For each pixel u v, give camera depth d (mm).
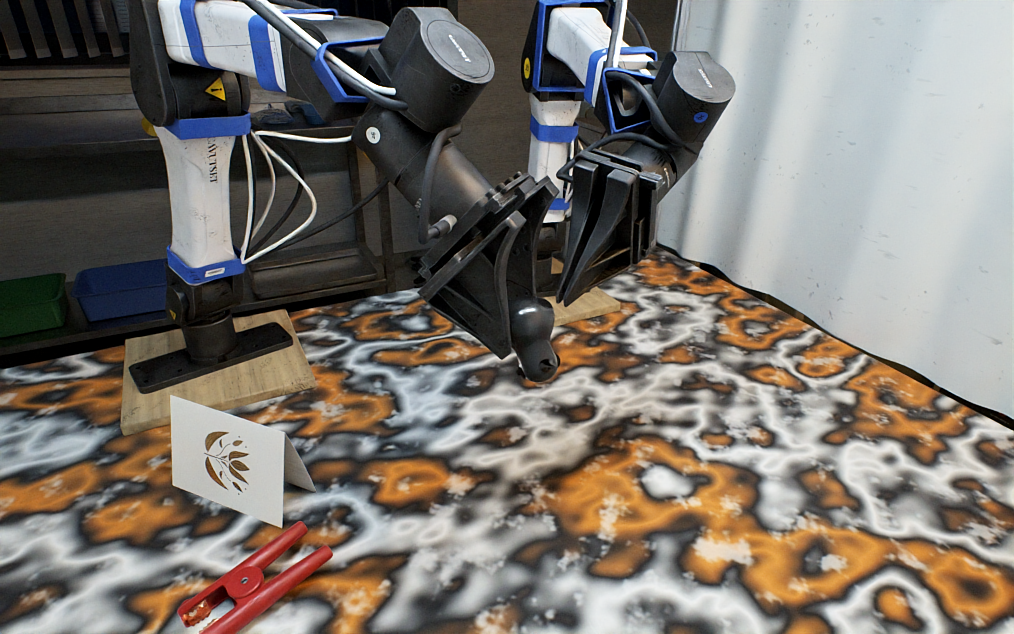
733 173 1122
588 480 667
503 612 522
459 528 602
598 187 517
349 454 692
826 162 950
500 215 455
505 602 530
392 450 701
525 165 3419
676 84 497
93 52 2347
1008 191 737
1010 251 746
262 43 465
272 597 507
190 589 532
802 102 959
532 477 669
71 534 581
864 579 563
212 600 518
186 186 647
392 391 804
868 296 914
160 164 2568
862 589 553
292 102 2442
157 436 710
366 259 2780
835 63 906
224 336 800
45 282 2315
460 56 393
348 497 634
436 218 448
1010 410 794
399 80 402
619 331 967
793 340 959
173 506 616
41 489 631
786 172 1013
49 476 648
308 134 2190
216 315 792
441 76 383
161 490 635
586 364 877
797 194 1011
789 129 986
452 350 900
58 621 502
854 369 888
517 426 747
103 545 571
